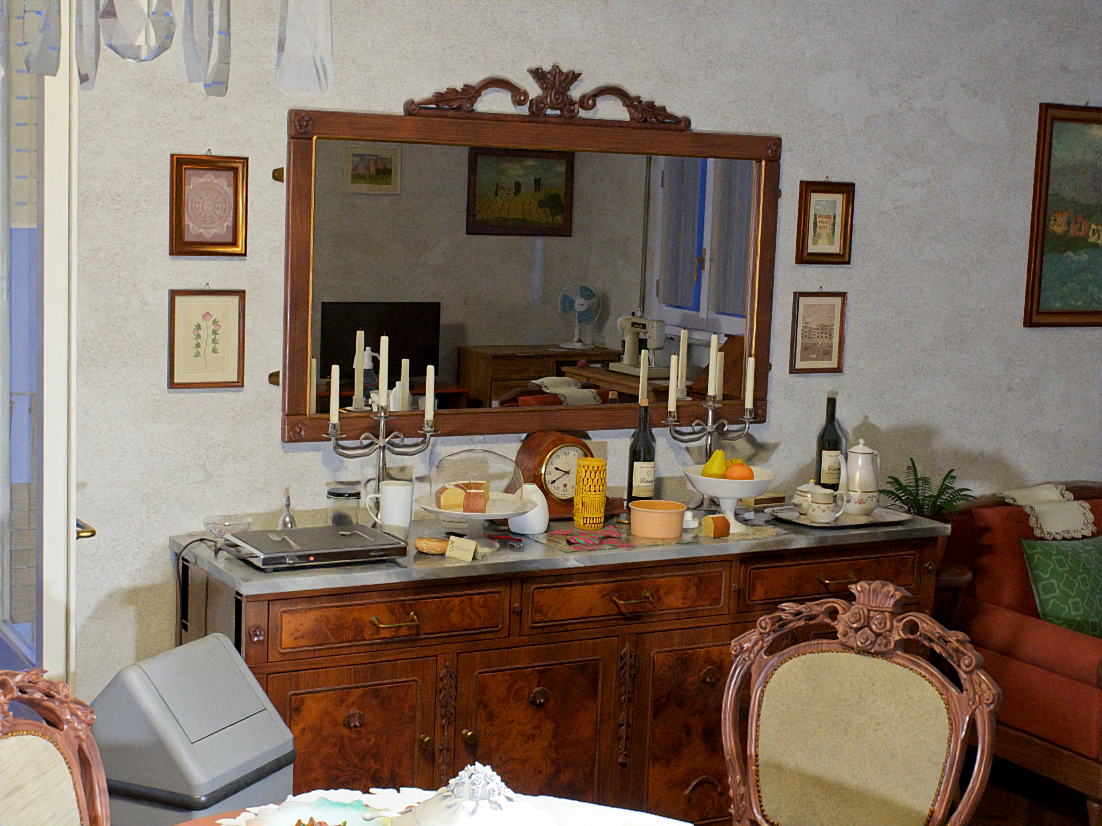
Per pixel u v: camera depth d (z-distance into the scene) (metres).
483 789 2.452
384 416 4.473
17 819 2.688
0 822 2.646
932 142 5.372
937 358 5.497
